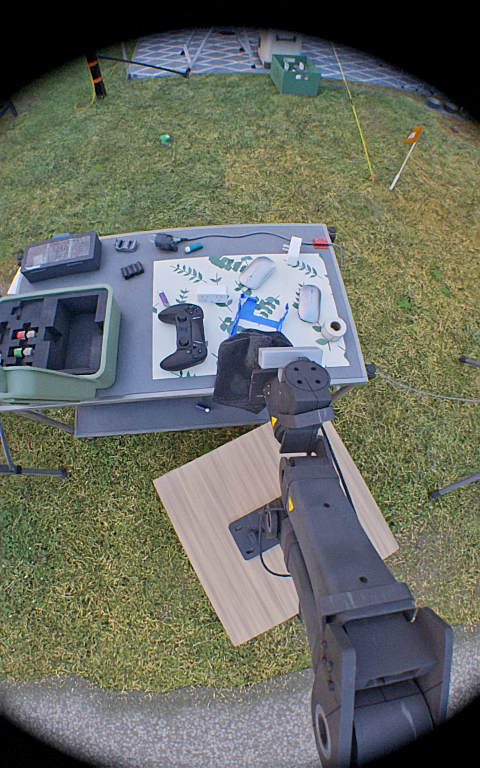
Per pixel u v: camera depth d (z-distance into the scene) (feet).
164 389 2.018
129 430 3.261
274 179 5.274
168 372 2.046
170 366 1.943
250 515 1.664
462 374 4.230
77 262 2.144
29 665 3.049
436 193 5.373
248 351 1.936
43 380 1.108
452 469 3.833
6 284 4.533
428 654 0.472
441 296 4.609
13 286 4.487
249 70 6.827
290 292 2.236
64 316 1.992
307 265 2.313
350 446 3.897
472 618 3.259
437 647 0.469
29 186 5.245
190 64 6.548
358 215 5.061
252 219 4.928
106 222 4.916
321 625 0.601
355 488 1.741
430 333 4.408
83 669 3.083
